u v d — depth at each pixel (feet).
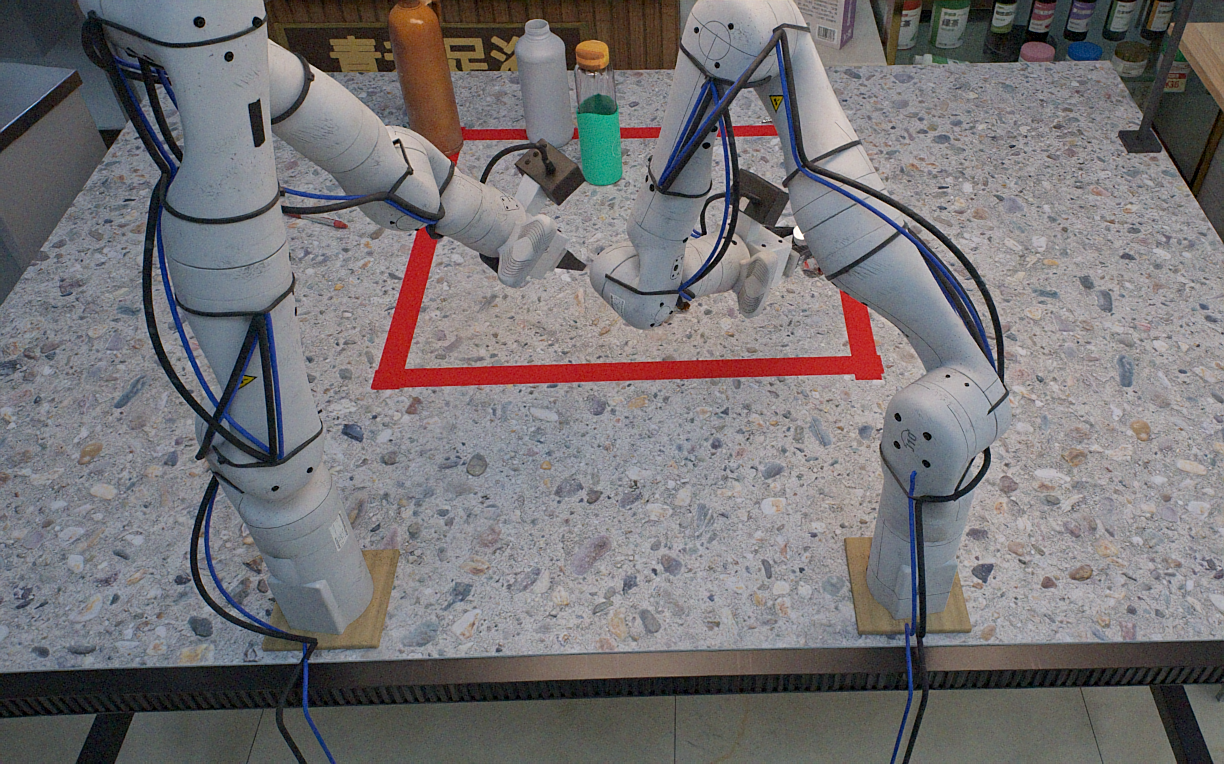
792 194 3.290
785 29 3.190
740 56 3.119
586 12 7.142
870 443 4.502
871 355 4.896
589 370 4.831
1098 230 5.582
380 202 3.247
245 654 3.795
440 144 6.030
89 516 4.244
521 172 3.942
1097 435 4.535
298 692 3.755
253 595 3.973
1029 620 3.880
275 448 3.052
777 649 3.805
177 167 2.752
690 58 3.204
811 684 3.801
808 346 4.944
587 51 5.387
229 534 4.176
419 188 3.270
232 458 3.078
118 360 4.893
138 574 4.043
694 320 5.081
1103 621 3.878
